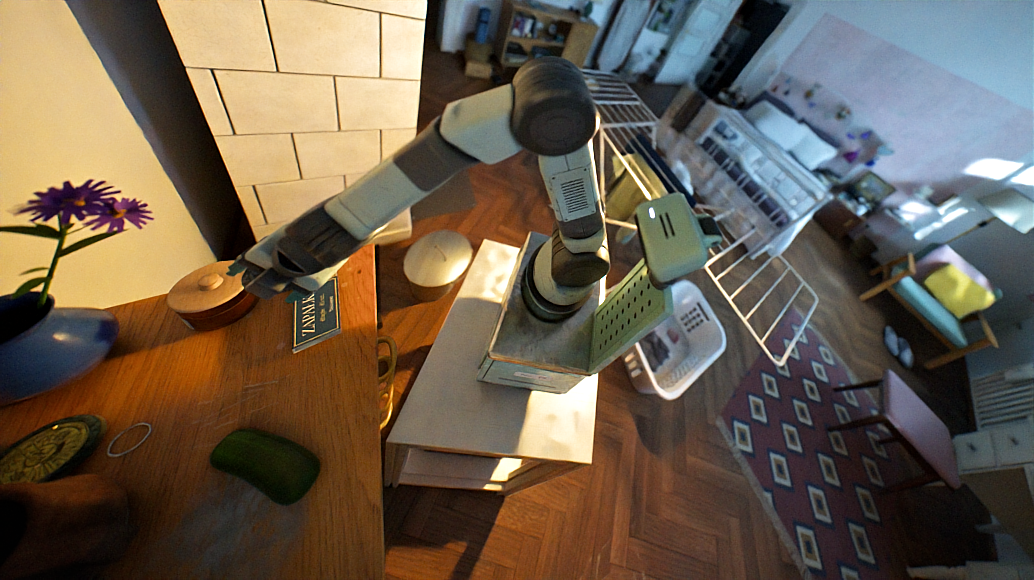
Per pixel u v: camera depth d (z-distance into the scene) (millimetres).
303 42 776
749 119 4120
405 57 937
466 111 316
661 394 1257
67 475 362
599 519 1085
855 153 3582
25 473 346
